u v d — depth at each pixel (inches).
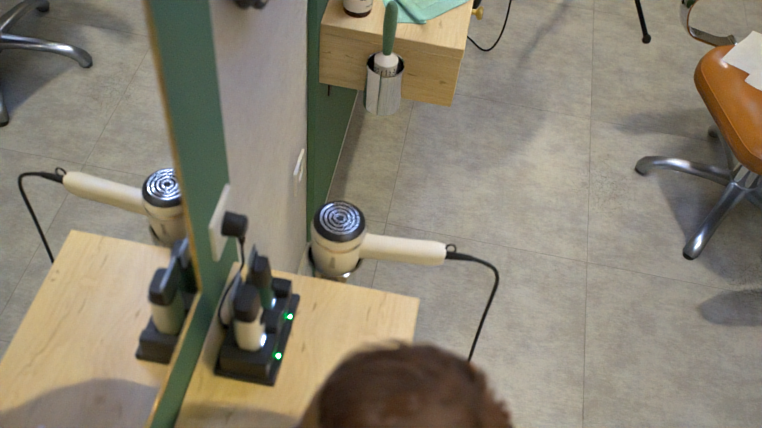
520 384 81.52
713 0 124.82
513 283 89.04
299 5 58.46
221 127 40.82
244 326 41.32
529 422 79.07
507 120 104.70
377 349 29.27
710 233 92.07
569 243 93.15
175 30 31.42
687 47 117.15
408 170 97.93
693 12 122.48
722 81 86.46
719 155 104.08
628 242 93.98
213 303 46.42
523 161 100.47
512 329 85.41
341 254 48.48
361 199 94.52
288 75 59.40
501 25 116.60
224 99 43.29
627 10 121.37
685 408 81.45
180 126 34.30
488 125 103.84
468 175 98.26
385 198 94.92
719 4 124.31
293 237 76.94
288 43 57.17
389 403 27.11
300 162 70.84
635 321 87.35
